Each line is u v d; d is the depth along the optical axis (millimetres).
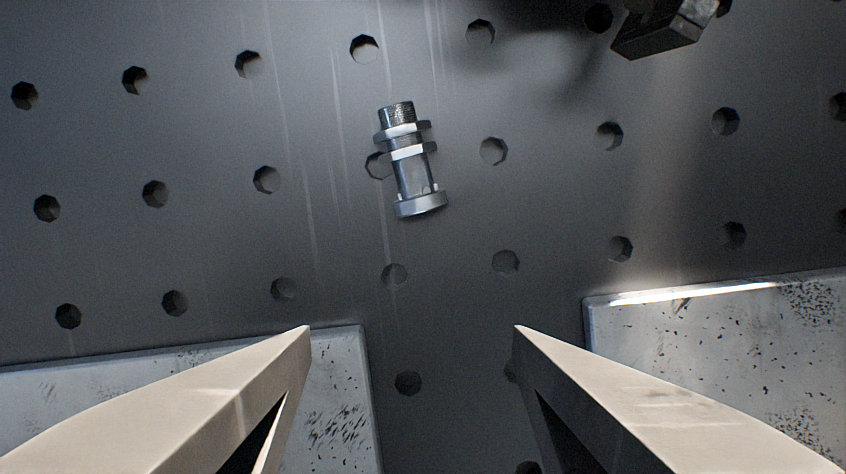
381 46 264
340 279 277
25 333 283
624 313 262
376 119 268
